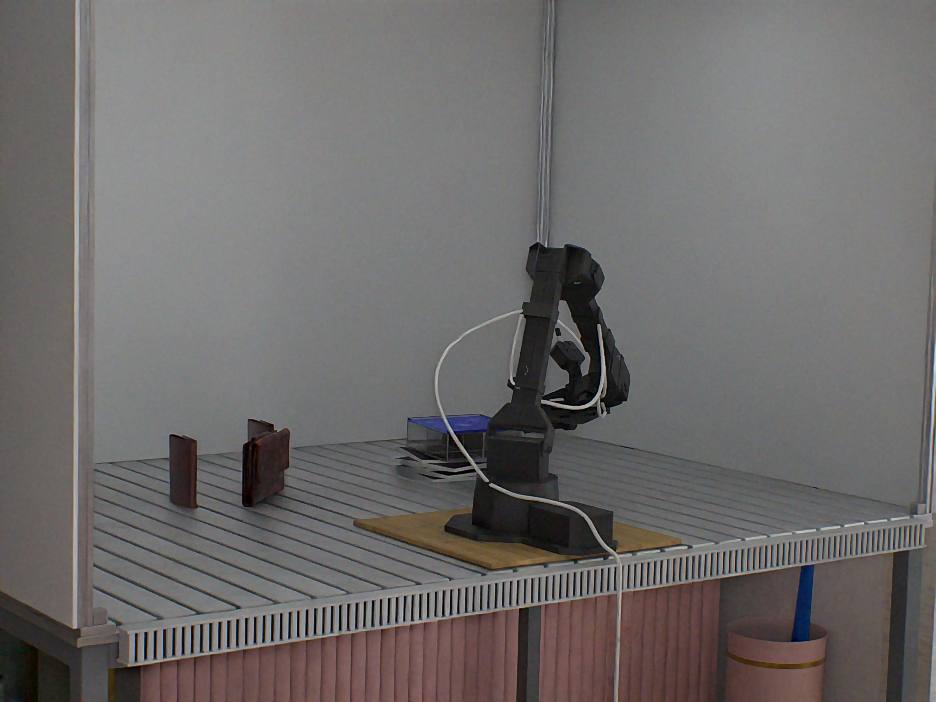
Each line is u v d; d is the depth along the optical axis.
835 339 3.316
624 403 3.781
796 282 3.386
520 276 3.945
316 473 3.388
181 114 3.451
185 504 3.030
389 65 3.703
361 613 2.459
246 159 3.539
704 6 3.549
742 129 3.481
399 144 3.735
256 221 3.564
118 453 3.445
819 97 3.323
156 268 3.452
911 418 3.184
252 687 3.725
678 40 3.610
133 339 3.440
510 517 2.812
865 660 4.179
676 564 2.779
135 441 3.463
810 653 4.112
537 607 4.003
